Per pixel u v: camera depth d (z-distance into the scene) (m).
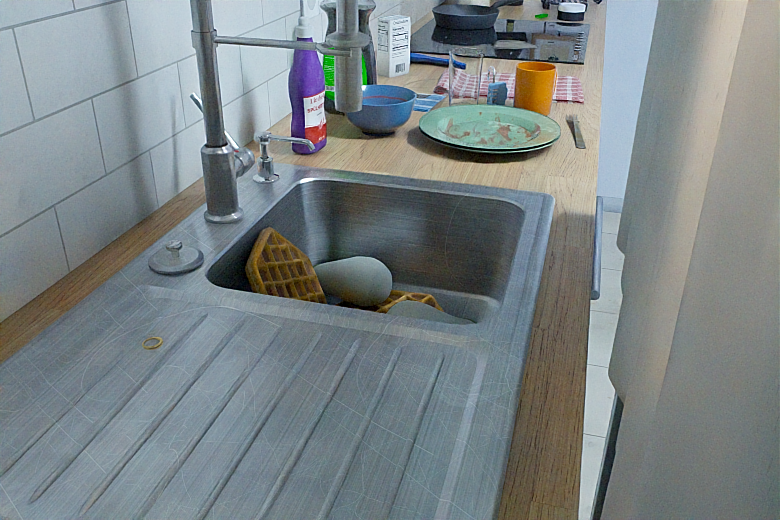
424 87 1.655
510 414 0.645
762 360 0.263
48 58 0.788
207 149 0.953
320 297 1.088
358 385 0.692
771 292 0.263
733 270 0.295
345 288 1.067
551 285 0.857
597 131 1.381
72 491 0.570
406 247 1.161
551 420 0.644
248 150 1.040
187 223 0.991
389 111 1.283
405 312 0.932
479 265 1.139
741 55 0.308
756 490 0.255
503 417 0.641
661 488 0.357
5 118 0.741
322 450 0.613
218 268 0.911
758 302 0.275
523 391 0.680
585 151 1.279
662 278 0.456
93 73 0.864
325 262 1.207
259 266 0.947
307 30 1.168
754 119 0.281
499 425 0.632
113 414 0.648
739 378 0.287
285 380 0.693
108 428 0.635
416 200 1.123
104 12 0.868
